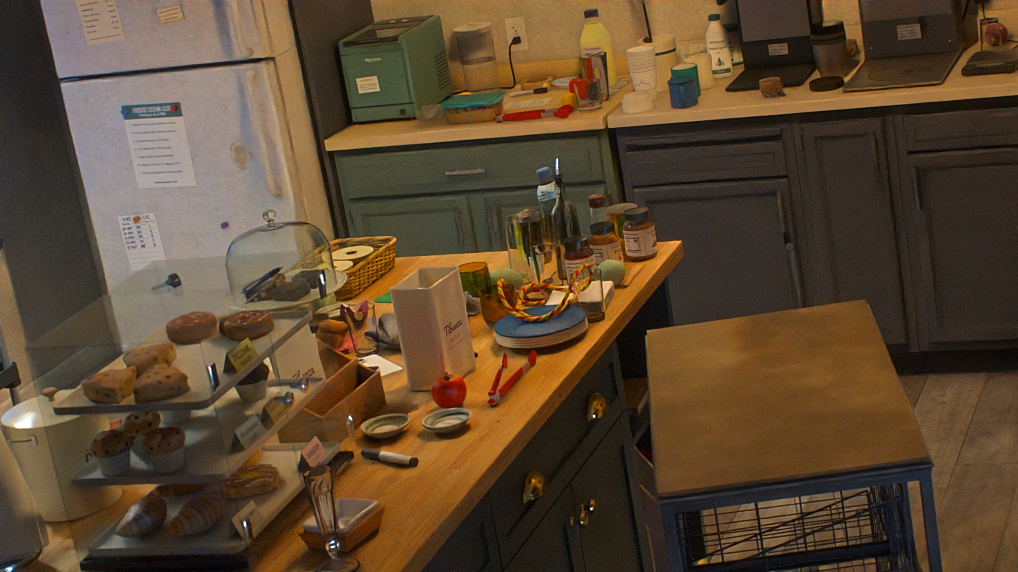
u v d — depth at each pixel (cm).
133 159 670.4
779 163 616.9
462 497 357.4
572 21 690.5
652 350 375.3
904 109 600.8
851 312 377.5
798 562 355.9
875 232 615.0
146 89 660.1
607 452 435.3
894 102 597.4
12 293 736.3
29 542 359.5
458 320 415.0
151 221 676.1
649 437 499.9
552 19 692.6
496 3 697.2
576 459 417.4
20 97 746.7
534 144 644.8
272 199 658.4
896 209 611.7
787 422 331.2
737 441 326.9
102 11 655.8
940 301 615.4
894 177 608.6
